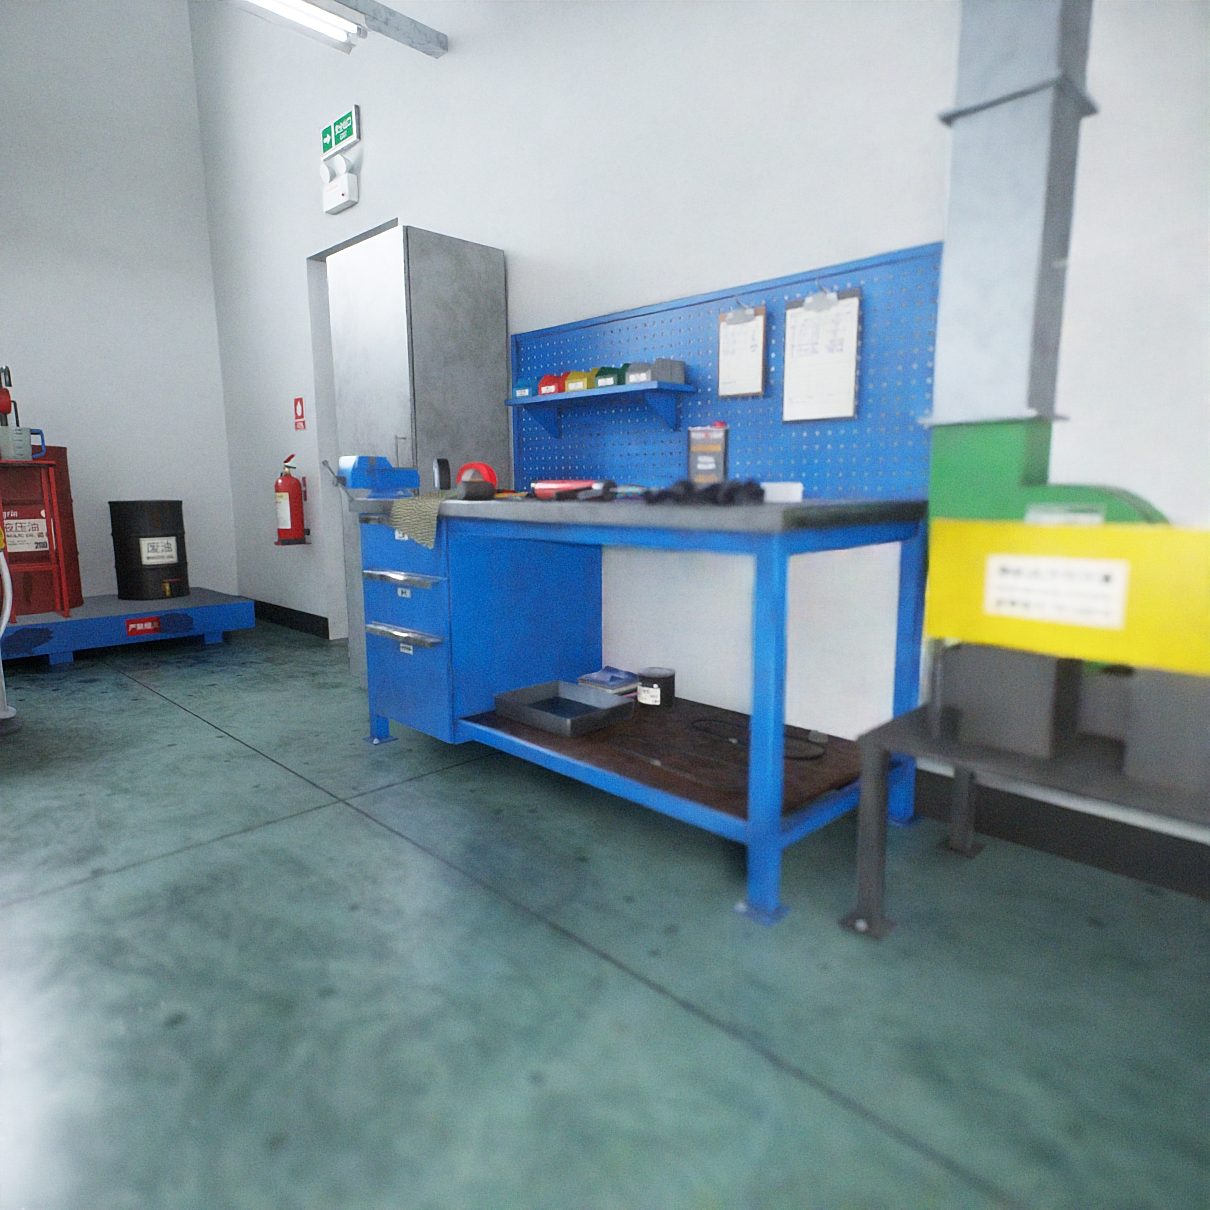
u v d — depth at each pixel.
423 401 2.901
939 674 1.524
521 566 2.542
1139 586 1.219
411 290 2.823
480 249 3.010
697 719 2.371
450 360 2.965
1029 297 1.544
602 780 1.975
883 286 2.028
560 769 2.088
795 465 2.261
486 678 2.488
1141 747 1.334
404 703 2.584
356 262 3.020
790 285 2.213
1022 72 1.516
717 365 2.415
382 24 3.036
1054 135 1.509
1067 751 1.470
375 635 2.673
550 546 2.621
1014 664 1.449
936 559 1.432
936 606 1.441
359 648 3.348
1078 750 1.476
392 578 2.485
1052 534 1.295
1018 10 1.512
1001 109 1.547
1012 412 1.565
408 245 2.799
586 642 2.786
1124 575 1.231
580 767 2.030
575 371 2.668
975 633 1.398
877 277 2.037
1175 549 1.183
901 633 2.036
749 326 2.289
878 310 2.043
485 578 2.445
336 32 2.968
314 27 2.920
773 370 2.279
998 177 1.562
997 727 1.483
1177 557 1.182
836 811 1.828
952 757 1.438
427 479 2.945
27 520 4.131
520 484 3.145
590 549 2.754
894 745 1.504
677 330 2.509
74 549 4.410
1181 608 1.186
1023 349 1.560
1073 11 1.504
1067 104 1.538
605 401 2.727
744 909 1.660
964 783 1.909
